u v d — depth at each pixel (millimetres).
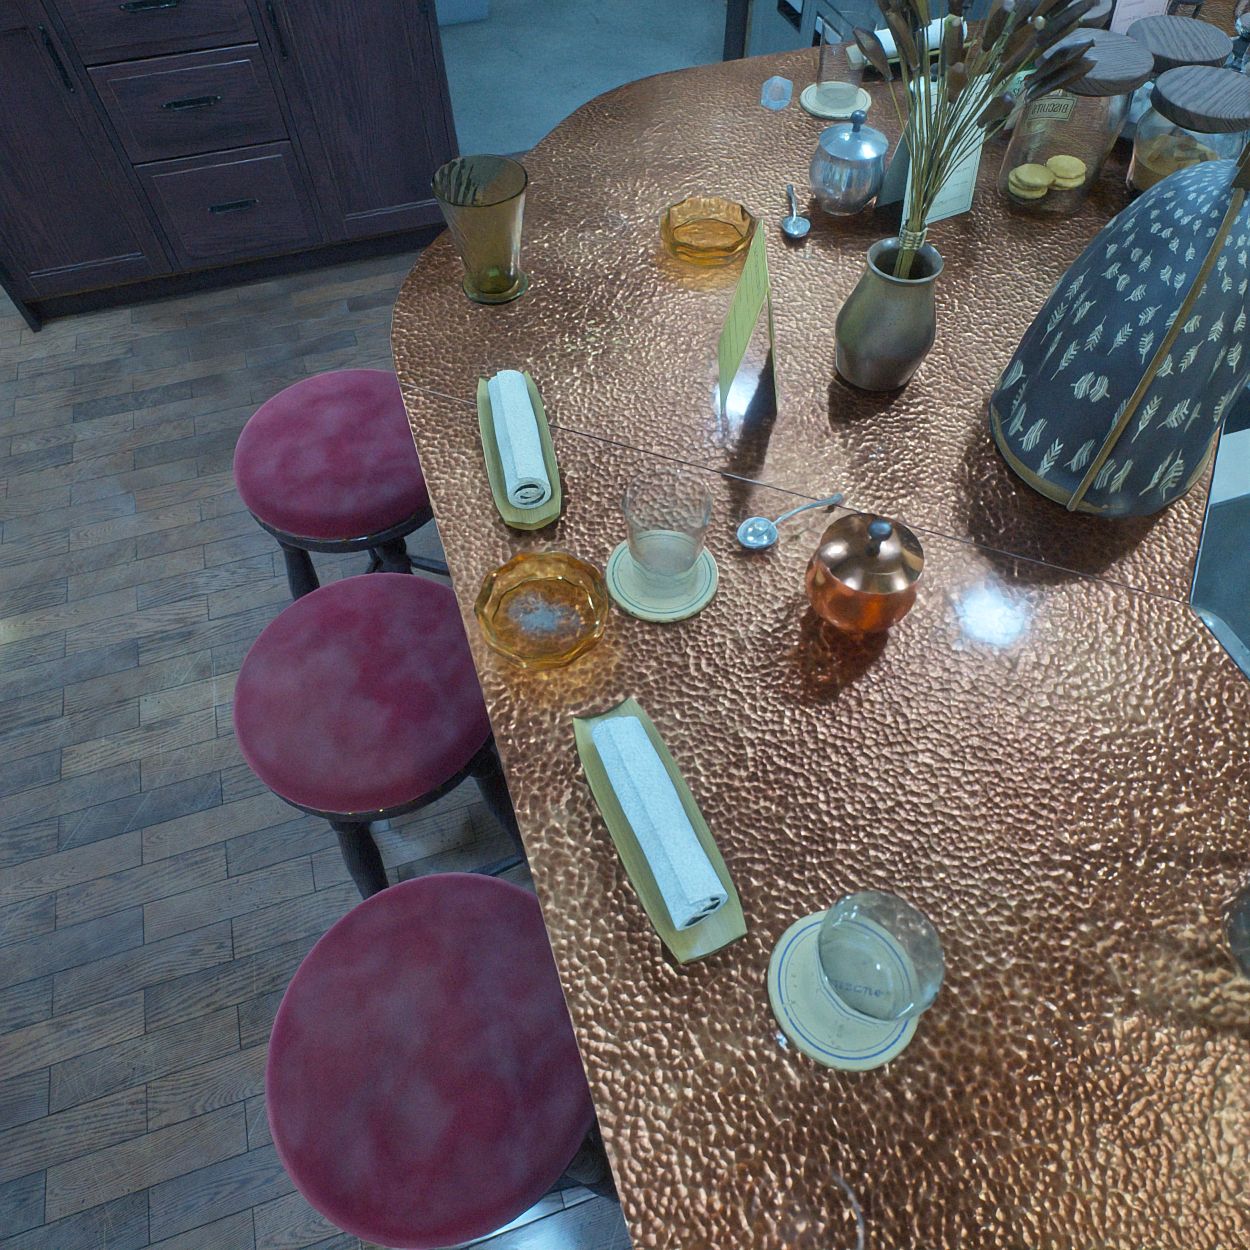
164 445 2217
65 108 2077
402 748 978
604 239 947
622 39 3464
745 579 689
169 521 2075
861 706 626
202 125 2186
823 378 820
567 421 790
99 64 2033
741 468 756
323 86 2211
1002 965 526
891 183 954
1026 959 528
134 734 1761
